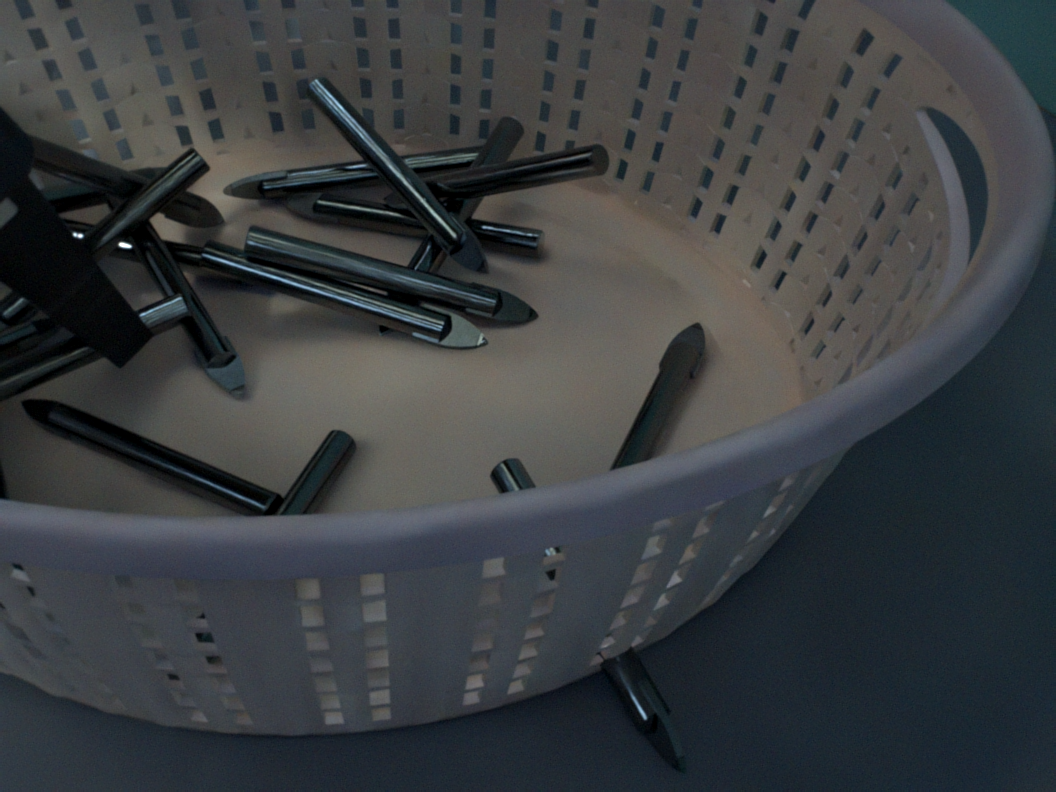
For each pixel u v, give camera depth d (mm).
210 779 383
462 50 546
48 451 466
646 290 513
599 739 388
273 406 478
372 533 290
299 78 560
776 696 396
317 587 424
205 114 561
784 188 485
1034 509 441
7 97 530
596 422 468
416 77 556
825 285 466
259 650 337
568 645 364
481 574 322
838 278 463
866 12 444
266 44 552
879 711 392
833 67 457
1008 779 376
